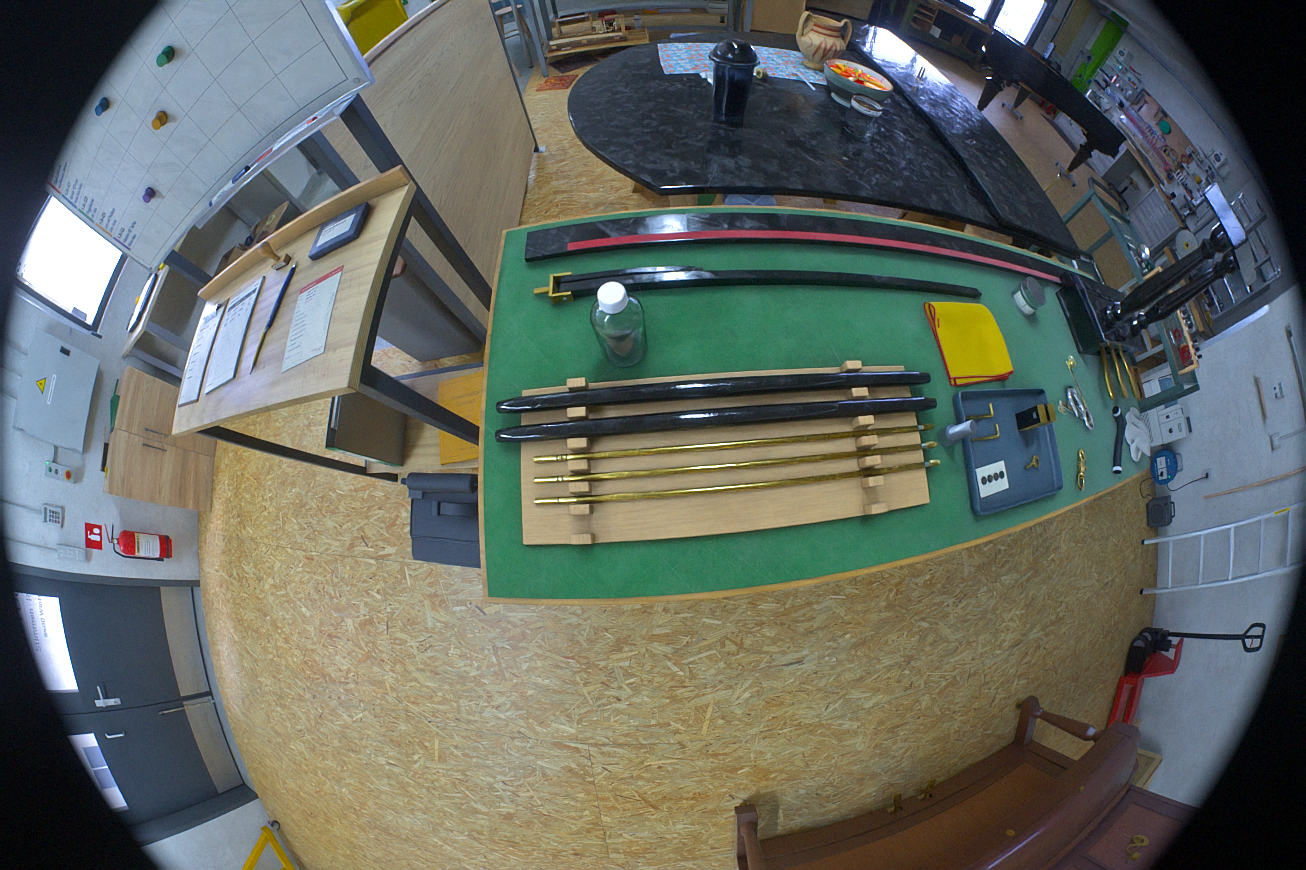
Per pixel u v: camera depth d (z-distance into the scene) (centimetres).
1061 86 81.1
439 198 80.2
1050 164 179.9
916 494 42.9
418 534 67.3
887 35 84.6
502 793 96.7
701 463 45.0
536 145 160.8
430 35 52.1
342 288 38.0
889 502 42.9
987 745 88.3
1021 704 87.6
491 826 91.5
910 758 93.0
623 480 44.9
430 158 71.9
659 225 52.4
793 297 51.1
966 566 111.0
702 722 104.3
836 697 103.6
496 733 103.9
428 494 69.1
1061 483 40.8
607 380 49.1
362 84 23.1
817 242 51.8
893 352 48.8
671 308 51.2
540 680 109.3
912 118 66.5
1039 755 62.2
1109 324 38.7
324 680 106.3
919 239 51.4
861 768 94.5
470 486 57.8
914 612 108.8
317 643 110.6
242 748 86.0
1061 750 75.2
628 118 64.3
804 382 44.5
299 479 128.5
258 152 23.0
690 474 44.8
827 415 43.8
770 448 45.1
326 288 38.3
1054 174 175.2
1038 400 45.8
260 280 40.5
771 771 97.6
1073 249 53.7
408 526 122.6
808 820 89.6
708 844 89.2
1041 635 98.8
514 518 45.4
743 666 108.6
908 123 65.5
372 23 93.3
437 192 78.7
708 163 59.5
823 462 44.4
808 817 90.1
